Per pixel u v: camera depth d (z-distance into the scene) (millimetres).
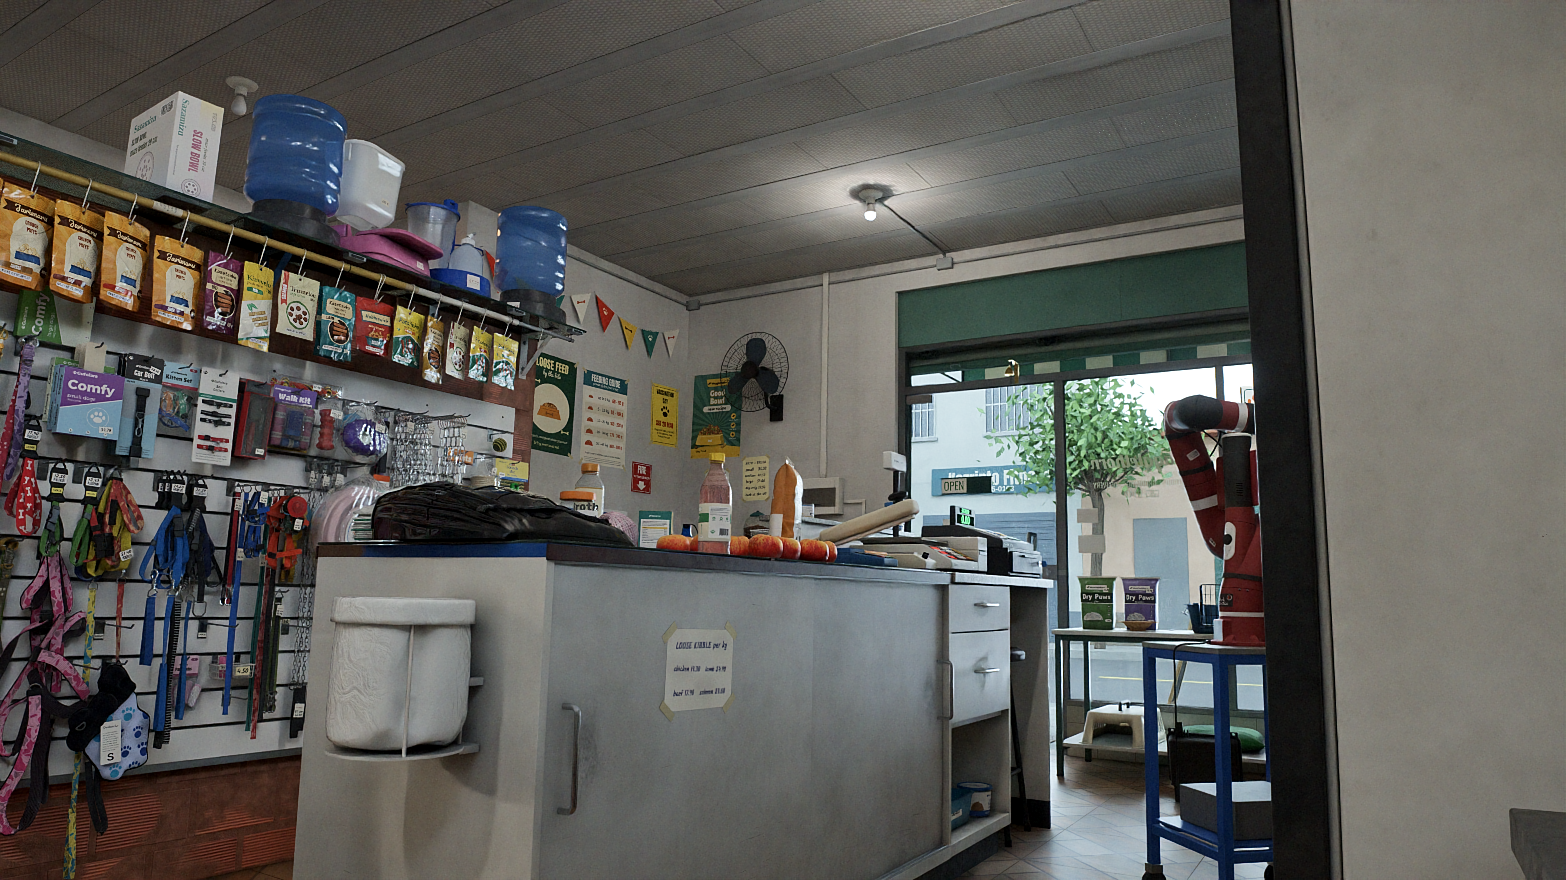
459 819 1553
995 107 4308
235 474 2849
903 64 3976
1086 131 4506
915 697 2714
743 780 1958
